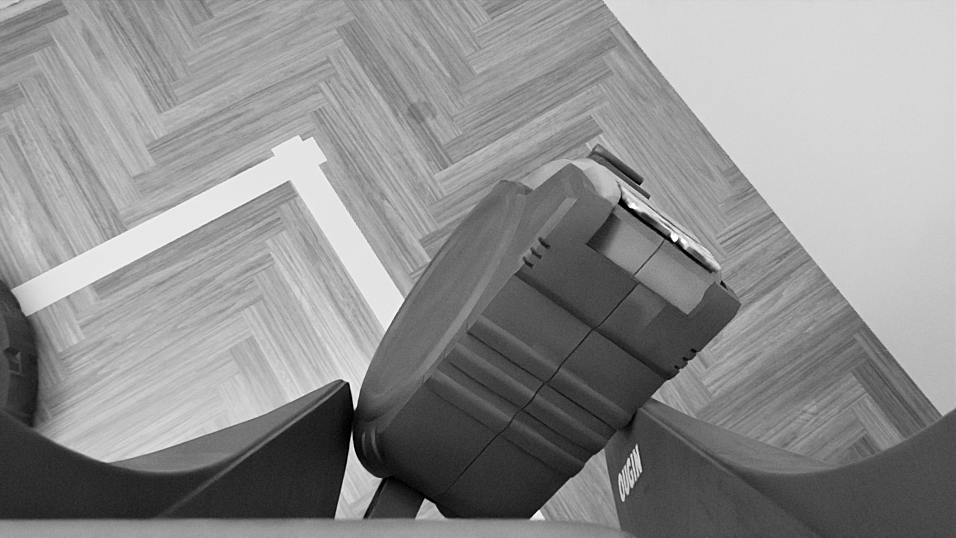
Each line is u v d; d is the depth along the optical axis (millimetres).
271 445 98
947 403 501
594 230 107
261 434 99
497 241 128
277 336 505
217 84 565
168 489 71
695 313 113
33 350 482
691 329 114
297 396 492
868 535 57
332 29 587
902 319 496
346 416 146
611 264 109
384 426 125
